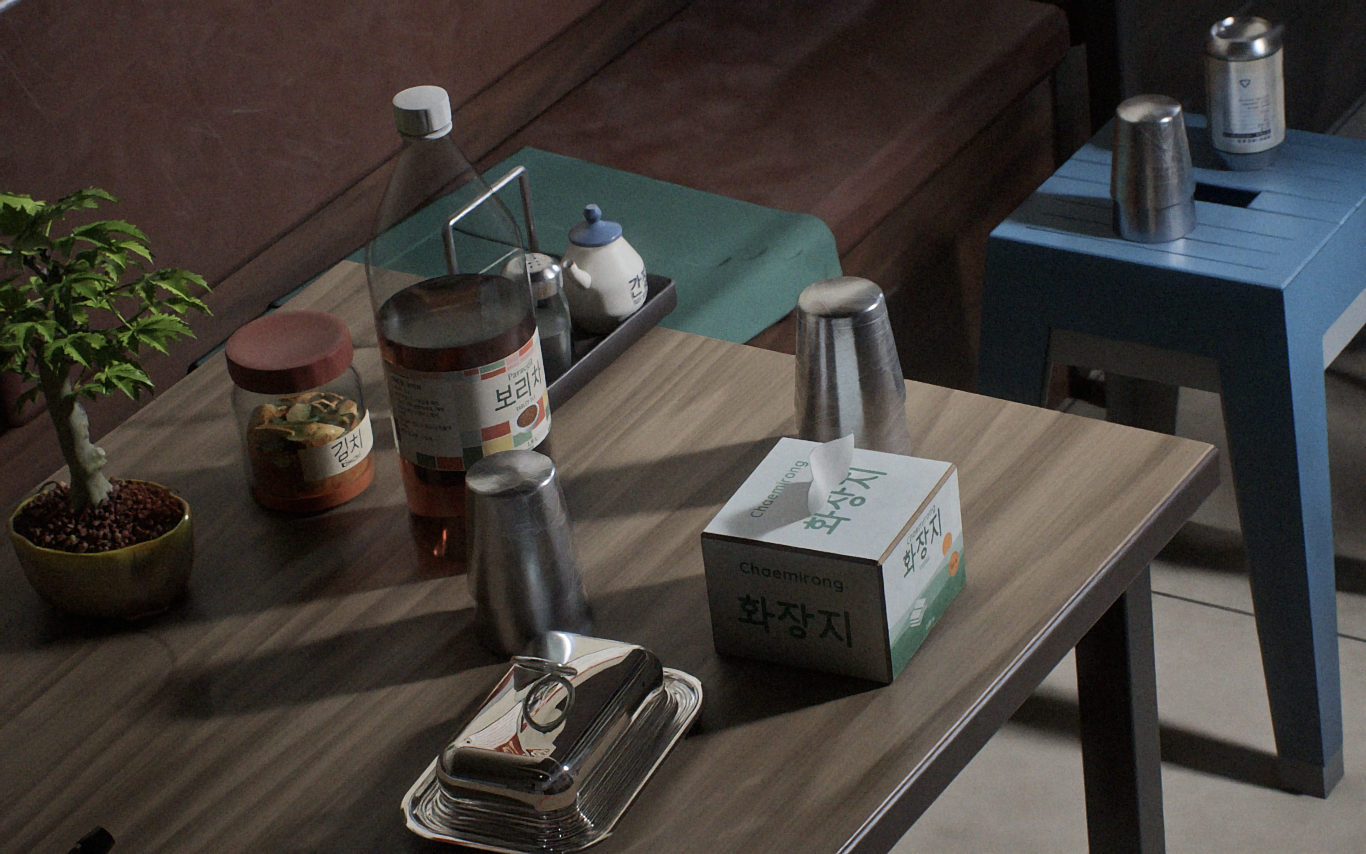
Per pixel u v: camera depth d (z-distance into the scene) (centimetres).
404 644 228.2
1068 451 239.3
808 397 237.4
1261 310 307.5
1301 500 312.7
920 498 220.0
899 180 341.0
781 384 250.8
